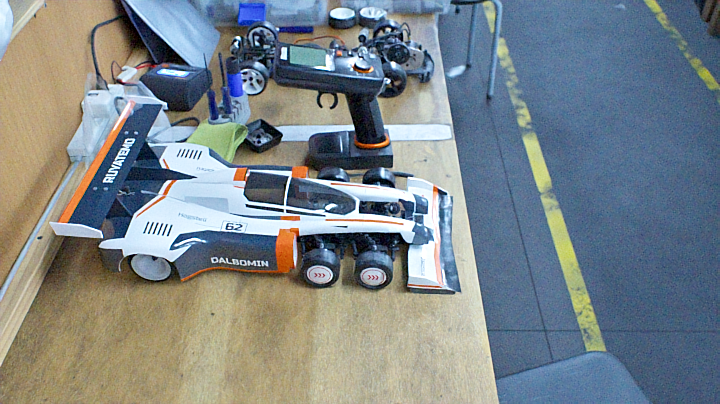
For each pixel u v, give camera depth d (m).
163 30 1.281
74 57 1.079
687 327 1.804
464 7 3.320
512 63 2.894
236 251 0.881
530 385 1.145
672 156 2.383
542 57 2.933
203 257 0.889
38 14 0.961
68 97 1.058
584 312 1.844
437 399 0.769
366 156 1.076
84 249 0.957
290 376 0.794
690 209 2.167
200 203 0.911
